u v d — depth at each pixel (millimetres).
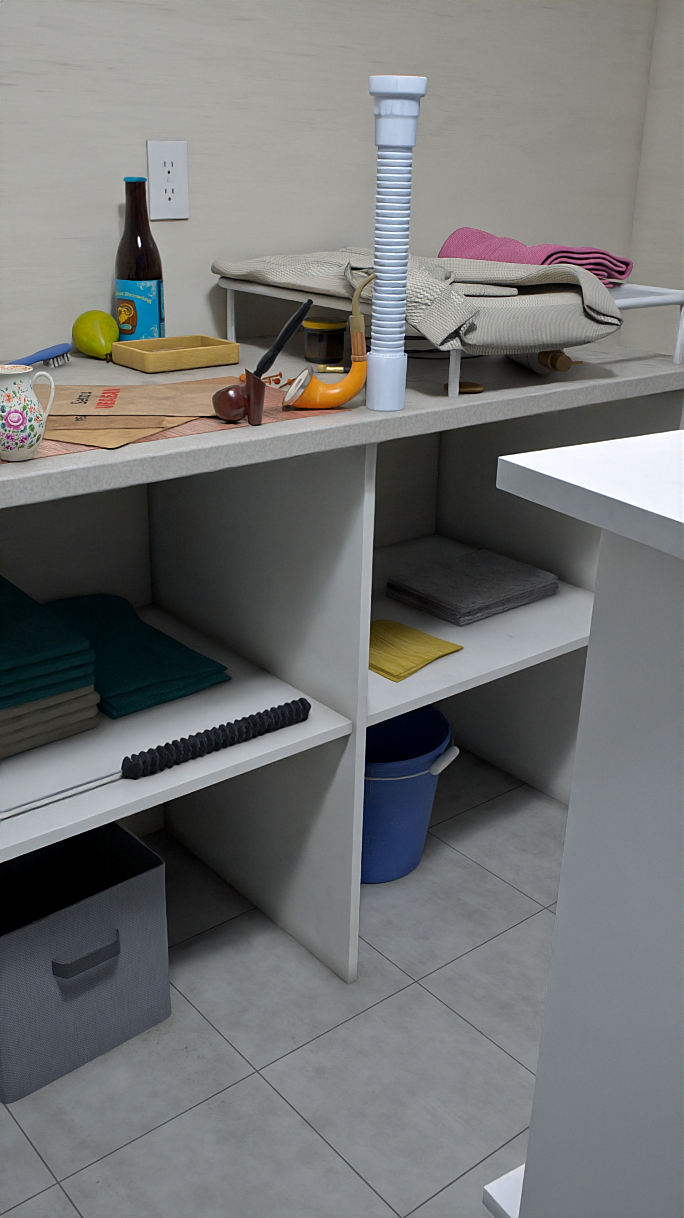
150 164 1711
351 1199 1395
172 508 1842
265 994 1732
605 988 476
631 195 2443
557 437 2061
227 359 1663
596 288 1559
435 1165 1446
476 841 2132
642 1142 474
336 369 1631
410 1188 1412
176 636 1845
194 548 1817
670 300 1720
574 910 484
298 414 1371
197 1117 1508
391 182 1305
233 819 1923
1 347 1660
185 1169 1430
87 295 1720
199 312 1854
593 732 452
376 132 1295
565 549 2107
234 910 1921
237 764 1472
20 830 1315
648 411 1895
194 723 1570
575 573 2102
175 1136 1477
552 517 2114
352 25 1866
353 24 1867
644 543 384
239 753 1496
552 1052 516
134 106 1673
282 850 1819
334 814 1677
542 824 2192
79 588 1874
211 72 1733
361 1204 1389
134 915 1568
